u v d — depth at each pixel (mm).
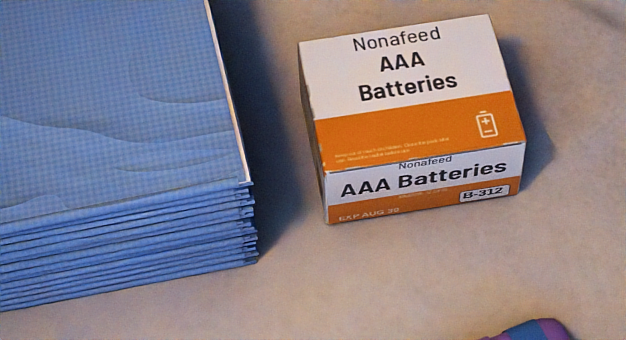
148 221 474
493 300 500
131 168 471
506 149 496
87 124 480
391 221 517
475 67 511
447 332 494
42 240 470
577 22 562
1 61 494
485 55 514
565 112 540
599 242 511
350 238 514
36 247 473
